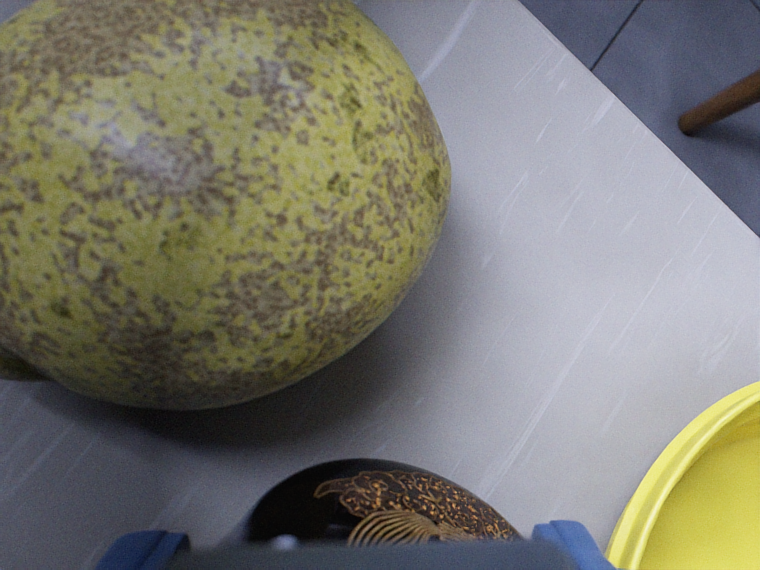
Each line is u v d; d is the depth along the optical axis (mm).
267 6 145
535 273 239
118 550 148
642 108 1085
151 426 191
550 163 241
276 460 205
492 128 232
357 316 163
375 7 215
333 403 211
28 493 179
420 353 223
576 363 247
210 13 139
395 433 220
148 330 139
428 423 224
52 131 128
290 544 71
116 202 131
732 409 217
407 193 162
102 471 186
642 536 203
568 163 244
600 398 251
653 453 261
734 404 225
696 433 221
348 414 213
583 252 247
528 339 239
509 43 234
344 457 213
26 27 135
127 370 144
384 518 176
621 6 1066
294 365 161
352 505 174
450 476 228
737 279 277
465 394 229
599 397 251
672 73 1108
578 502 248
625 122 254
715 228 272
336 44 151
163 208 133
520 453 238
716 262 273
